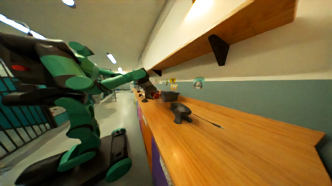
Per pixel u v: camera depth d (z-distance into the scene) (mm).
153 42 1406
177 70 801
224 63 400
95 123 614
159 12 1037
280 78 260
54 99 414
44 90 382
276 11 199
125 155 634
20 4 963
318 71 207
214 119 364
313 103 216
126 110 1981
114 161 576
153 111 451
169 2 817
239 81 357
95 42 1862
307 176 143
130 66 4605
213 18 434
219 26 254
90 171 532
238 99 367
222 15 394
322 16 197
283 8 191
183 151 190
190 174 142
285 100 255
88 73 438
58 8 1007
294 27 230
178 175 140
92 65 449
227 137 243
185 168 152
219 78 436
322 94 205
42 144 878
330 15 189
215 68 450
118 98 3415
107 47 2121
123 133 912
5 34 212
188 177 138
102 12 1053
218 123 328
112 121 1416
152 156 434
